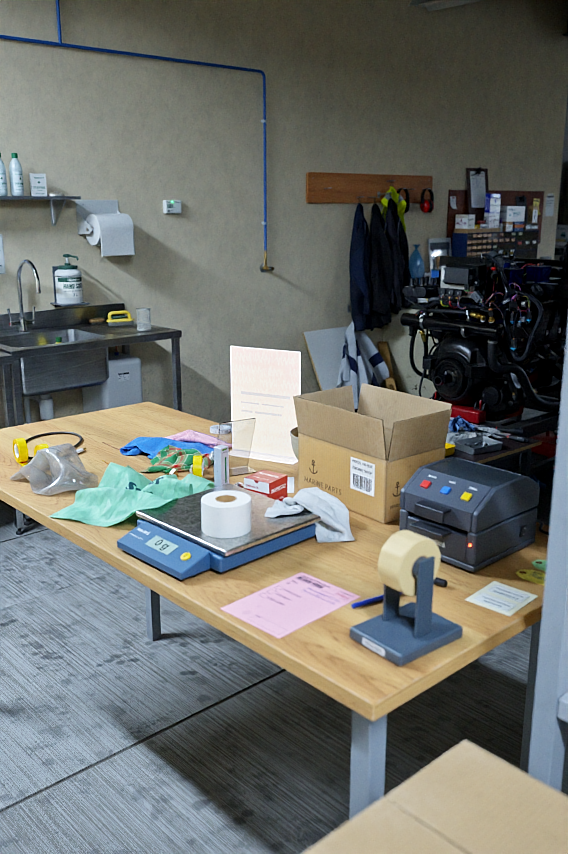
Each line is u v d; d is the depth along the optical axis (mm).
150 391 5291
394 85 6243
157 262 5140
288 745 2528
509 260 4727
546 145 7756
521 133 7453
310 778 2384
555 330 4440
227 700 2755
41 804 2280
